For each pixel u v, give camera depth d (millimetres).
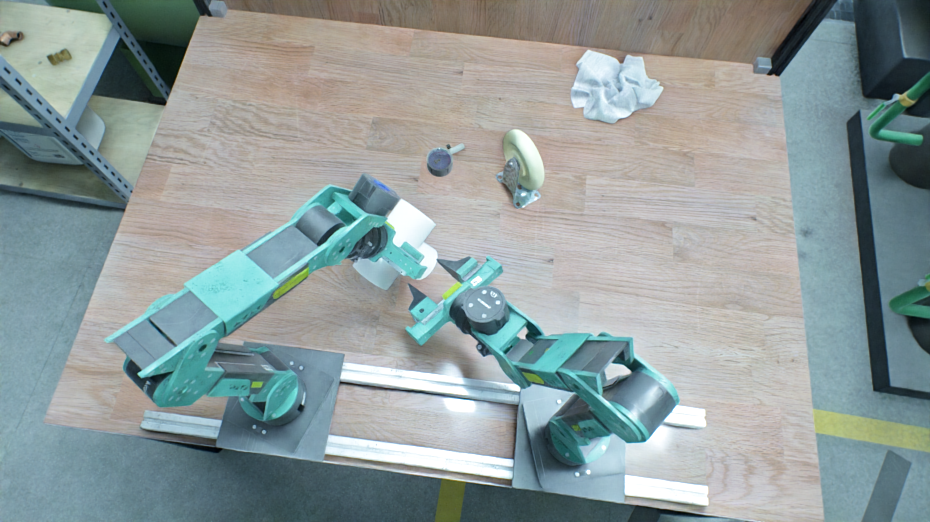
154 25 1796
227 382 746
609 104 1330
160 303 644
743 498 1022
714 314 1149
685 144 1297
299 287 1164
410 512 1687
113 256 1187
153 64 2045
